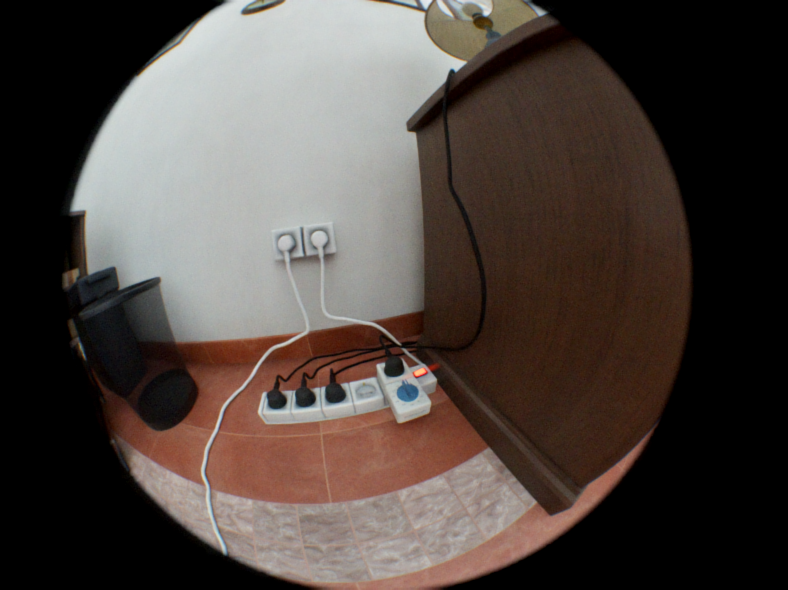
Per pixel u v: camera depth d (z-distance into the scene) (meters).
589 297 0.088
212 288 0.350
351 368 0.410
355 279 0.450
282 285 0.404
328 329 0.453
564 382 0.103
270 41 0.171
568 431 0.077
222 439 0.173
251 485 0.111
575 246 0.098
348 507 0.112
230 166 0.296
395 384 0.271
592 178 0.064
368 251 0.442
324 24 0.186
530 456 0.105
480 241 0.220
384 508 0.112
